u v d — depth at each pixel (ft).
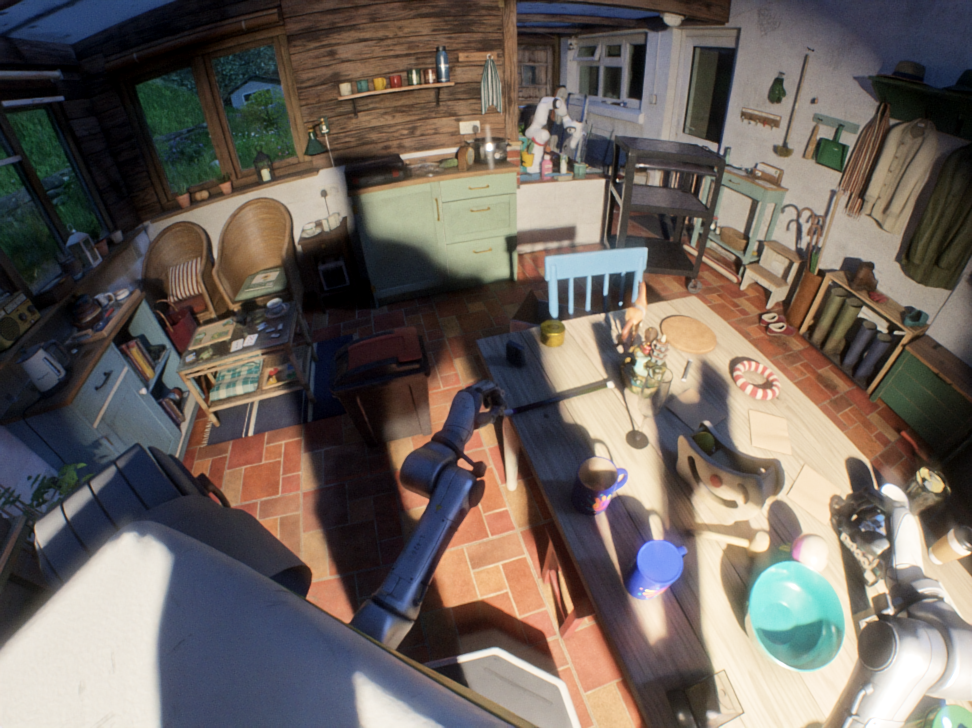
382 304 9.105
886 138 4.807
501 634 3.888
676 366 3.472
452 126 8.063
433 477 1.977
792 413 2.944
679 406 3.078
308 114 6.900
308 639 0.287
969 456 4.180
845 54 5.091
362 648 0.297
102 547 0.330
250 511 5.072
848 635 1.573
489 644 3.805
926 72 3.872
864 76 4.947
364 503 5.233
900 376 5.359
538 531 4.863
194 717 0.218
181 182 12.254
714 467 2.232
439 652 3.741
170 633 0.270
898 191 4.897
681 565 1.817
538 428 3.008
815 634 1.576
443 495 1.923
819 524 2.156
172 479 0.624
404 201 7.494
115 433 4.101
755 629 1.700
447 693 0.283
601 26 12.046
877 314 6.438
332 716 0.236
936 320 5.098
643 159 7.500
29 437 3.303
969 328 4.507
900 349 5.358
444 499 1.908
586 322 4.029
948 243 4.320
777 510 2.294
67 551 0.424
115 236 5.527
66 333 4.436
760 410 3.001
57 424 3.382
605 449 2.825
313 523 4.975
